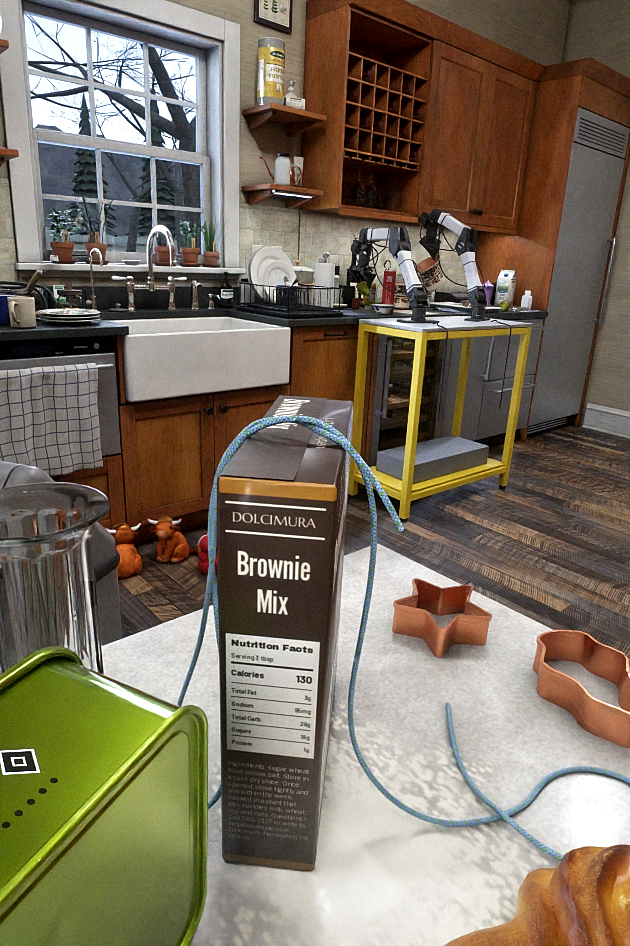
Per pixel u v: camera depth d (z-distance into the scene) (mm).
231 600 226
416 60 3259
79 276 2624
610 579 2469
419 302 2837
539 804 310
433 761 335
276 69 2778
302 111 2869
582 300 4352
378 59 3340
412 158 3399
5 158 2210
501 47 3443
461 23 3687
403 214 3384
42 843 149
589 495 3386
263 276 2900
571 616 2191
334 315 2858
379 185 3599
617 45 4159
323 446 251
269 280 2938
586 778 328
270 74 2779
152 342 2247
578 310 4353
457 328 2755
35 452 2056
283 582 222
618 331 4529
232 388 2538
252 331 2524
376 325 2826
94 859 168
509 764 335
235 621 229
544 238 3969
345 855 278
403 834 290
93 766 173
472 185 3667
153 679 389
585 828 298
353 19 2909
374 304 3144
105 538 1124
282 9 2886
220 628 231
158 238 2832
